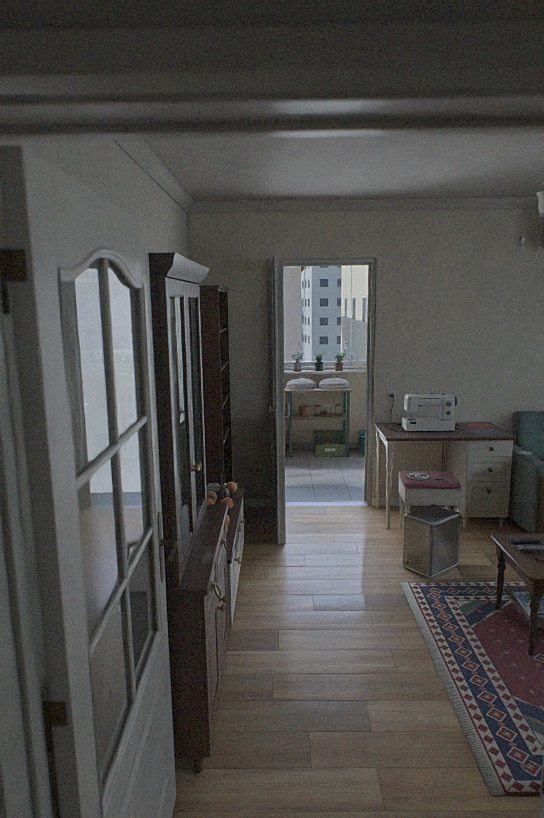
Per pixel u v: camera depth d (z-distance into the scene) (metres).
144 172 3.120
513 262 4.630
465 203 4.508
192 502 2.350
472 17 0.663
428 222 4.579
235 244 4.625
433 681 2.709
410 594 3.510
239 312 4.726
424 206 4.529
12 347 1.546
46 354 0.926
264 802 2.066
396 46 0.657
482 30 0.653
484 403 4.849
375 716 2.486
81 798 1.065
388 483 4.438
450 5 0.661
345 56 0.660
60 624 0.989
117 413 1.378
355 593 3.532
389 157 3.203
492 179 3.830
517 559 2.958
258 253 4.636
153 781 1.711
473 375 4.805
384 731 2.400
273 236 4.610
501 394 4.833
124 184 2.706
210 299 3.951
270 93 0.678
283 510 4.197
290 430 6.565
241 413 4.885
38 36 0.659
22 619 0.908
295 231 4.601
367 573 3.789
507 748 2.289
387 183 3.917
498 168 3.508
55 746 1.034
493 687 2.650
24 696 0.926
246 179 3.731
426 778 2.161
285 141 2.856
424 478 4.254
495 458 4.377
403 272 4.653
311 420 6.933
